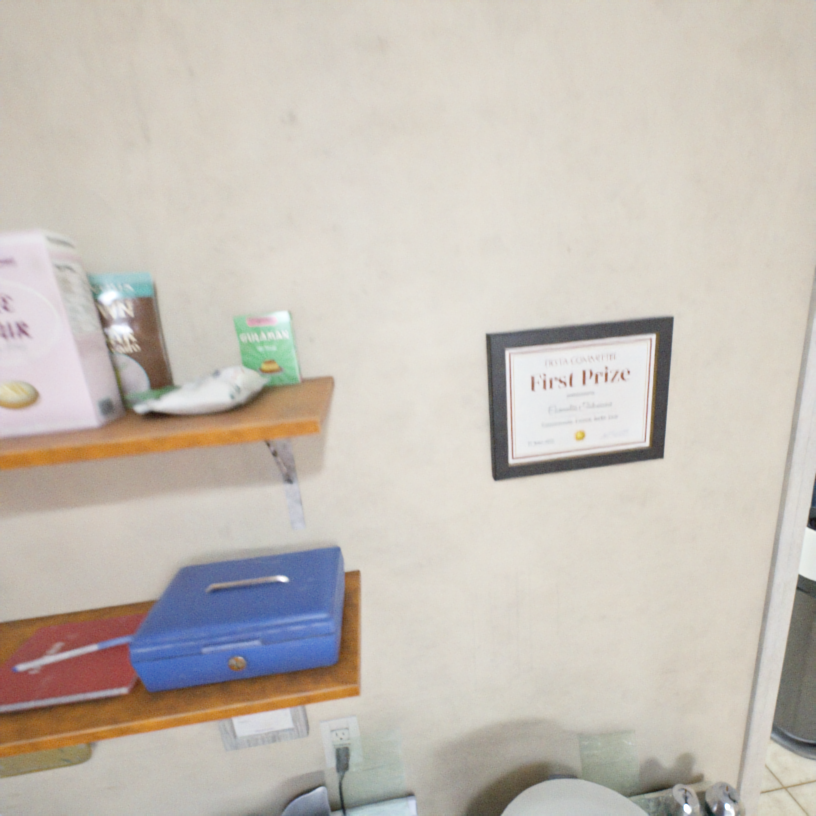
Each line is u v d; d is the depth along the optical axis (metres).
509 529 0.792
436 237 0.650
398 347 0.685
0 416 0.475
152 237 0.607
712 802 0.877
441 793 0.940
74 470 0.675
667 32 0.617
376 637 0.818
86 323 0.492
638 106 0.637
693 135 0.657
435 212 0.641
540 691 0.899
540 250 0.673
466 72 0.601
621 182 0.662
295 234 0.627
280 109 0.586
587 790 0.699
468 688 0.875
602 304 0.706
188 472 0.696
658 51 0.622
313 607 0.566
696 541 0.849
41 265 0.443
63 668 0.598
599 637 0.881
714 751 1.009
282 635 0.551
